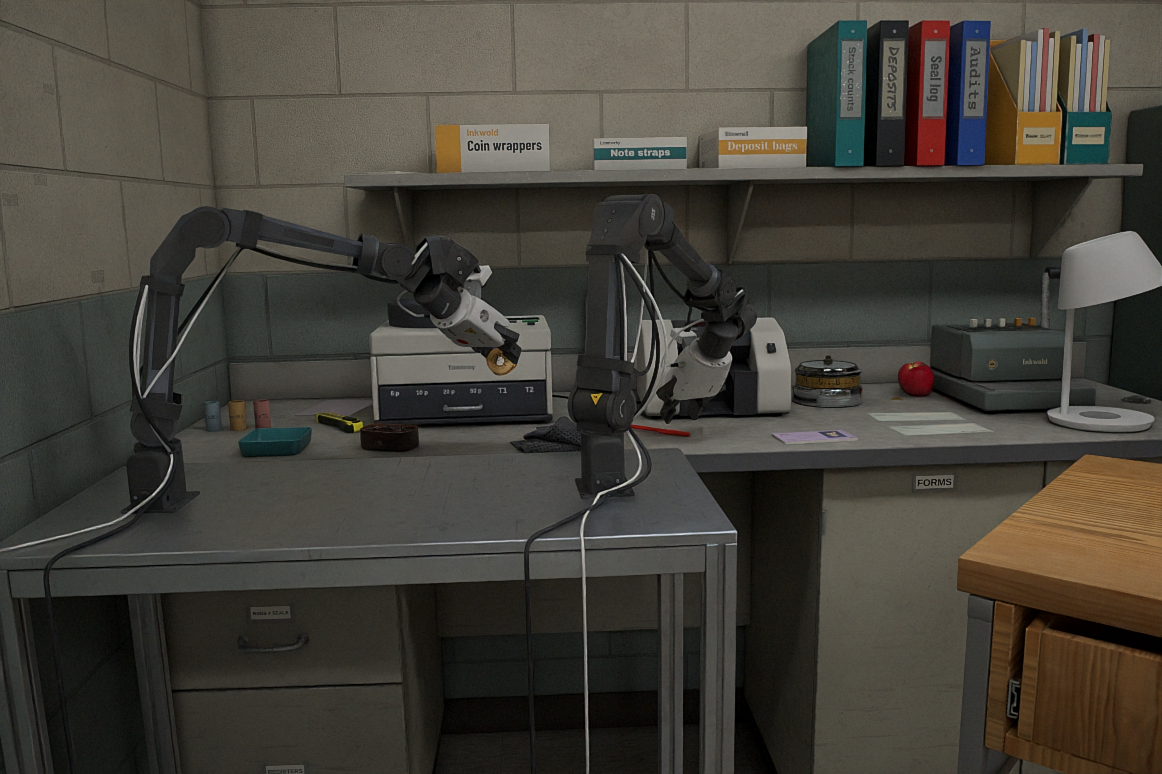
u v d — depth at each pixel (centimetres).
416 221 218.9
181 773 174.3
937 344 215.4
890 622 175.6
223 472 151.5
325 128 214.2
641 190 220.1
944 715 179.7
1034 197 224.2
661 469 148.5
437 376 187.1
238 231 130.0
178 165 193.7
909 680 177.9
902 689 178.2
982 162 195.8
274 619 169.4
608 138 199.2
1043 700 85.5
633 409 136.4
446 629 230.9
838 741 179.5
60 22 145.4
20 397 132.1
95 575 114.4
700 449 167.6
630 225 132.7
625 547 118.0
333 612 169.9
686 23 213.8
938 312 228.8
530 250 221.4
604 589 231.0
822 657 176.2
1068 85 196.2
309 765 175.2
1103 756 82.7
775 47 215.7
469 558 117.0
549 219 220.3
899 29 190.0
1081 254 173.0
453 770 226.2
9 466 128.8
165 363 130.5
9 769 118.0
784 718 201.9
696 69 215.8
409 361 186.1
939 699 179.0
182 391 193.1
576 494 135.8
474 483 142.5
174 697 171.5
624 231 132.5
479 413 188.9
